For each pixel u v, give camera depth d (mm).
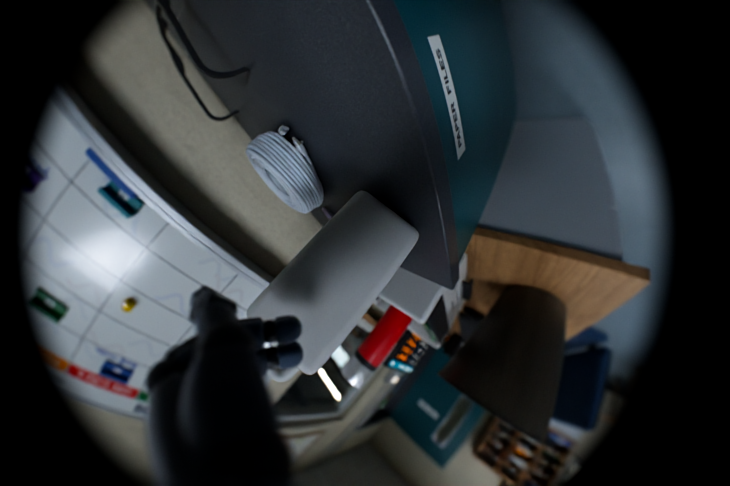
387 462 1603
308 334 142
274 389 594
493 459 1105
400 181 167
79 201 173
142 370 284
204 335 51
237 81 205
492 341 300
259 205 423
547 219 278
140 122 223
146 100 217
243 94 226
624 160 303
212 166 336
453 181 191
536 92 425
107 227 218
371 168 182
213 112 304
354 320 150
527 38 318
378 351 398
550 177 325
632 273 125
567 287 239
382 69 93
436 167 135
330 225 177
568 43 240
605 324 692
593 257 180
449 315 468
